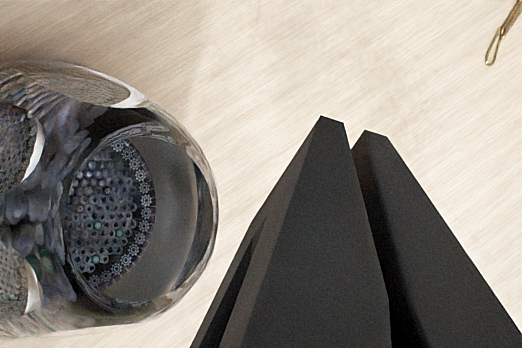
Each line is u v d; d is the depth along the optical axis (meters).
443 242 0.069
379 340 0.060
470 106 0.432
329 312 0.060
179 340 0.380
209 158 0.383
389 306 0.065
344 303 0.061
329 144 0.072
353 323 0.060
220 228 0.385
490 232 0.438
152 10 0.371
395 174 0.072
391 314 0.065
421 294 0.064
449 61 0.427
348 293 0.061
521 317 0.447
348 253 0.064
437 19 0.423
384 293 0.063
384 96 0.414
